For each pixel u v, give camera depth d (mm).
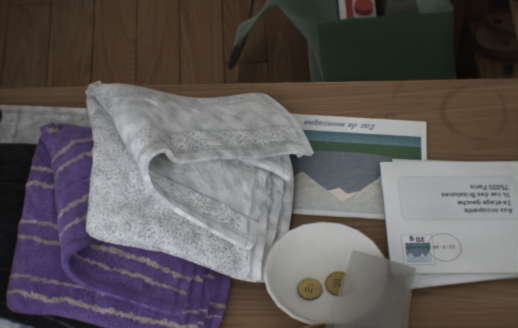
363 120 1152
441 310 1039
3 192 1043
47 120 1141
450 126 1152
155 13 2405
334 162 1123
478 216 1085
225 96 1133
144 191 1014
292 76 2321
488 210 1089
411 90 1176
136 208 1006
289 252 1053
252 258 1035
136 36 2372
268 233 1060
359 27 2001
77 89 1168
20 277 999
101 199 1000
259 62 2341
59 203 1008
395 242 1067
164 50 2351
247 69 2329
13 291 995
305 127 1146
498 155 1134
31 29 2374
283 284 1038
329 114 1157
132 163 1021
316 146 1133
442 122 1155
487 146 1140
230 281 1045
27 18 2390
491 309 1041
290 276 1046
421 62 2034
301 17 2108
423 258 1059
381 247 1074
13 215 1037
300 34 2383
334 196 1102
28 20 2387
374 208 1095
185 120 1055
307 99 1167
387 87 1178
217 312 1022
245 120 1091
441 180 1107
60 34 2368
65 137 1043
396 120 1153
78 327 998
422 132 1146
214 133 1060
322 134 1142
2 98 1159
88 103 1071
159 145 997
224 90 1171
